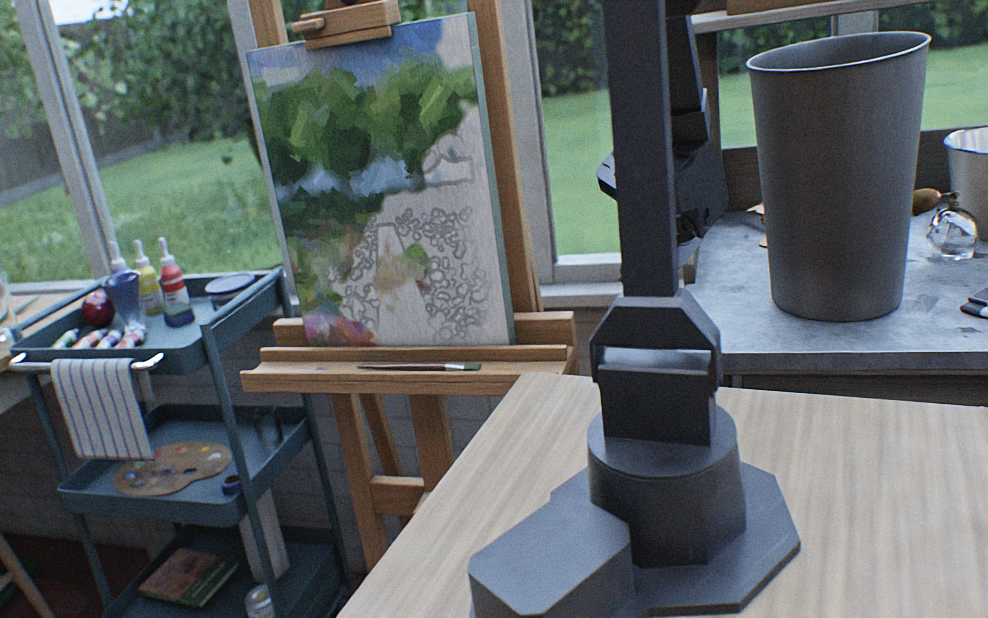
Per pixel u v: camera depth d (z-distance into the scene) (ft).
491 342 4.265
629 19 1.763
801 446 2.387
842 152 2.913
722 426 2.049
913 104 2.945
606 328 2.000
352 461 5.183
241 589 6.258
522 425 2.777
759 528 2.043
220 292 5.451
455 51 3.789
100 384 4.785
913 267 3.598
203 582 6.240
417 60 3.866
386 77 3.949
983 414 2.374
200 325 4.792
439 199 4.080
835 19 4.532
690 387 1.942
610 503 2.007
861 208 3.001
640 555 1.969
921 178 4.364
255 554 6.196
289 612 5.680
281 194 4.385
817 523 2.068
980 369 2.864
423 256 4.223
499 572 1.830
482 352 4.243
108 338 5.384
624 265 1.944
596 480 2.036
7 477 8.361
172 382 7.076
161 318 5.846
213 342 4.846
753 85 3.108
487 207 4.007
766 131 3.092
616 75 1.814
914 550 1.920
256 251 17.618
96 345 5.497
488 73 4.014
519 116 5.280
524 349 4.153
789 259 3.241
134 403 4.749
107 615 6.040
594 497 2.058
